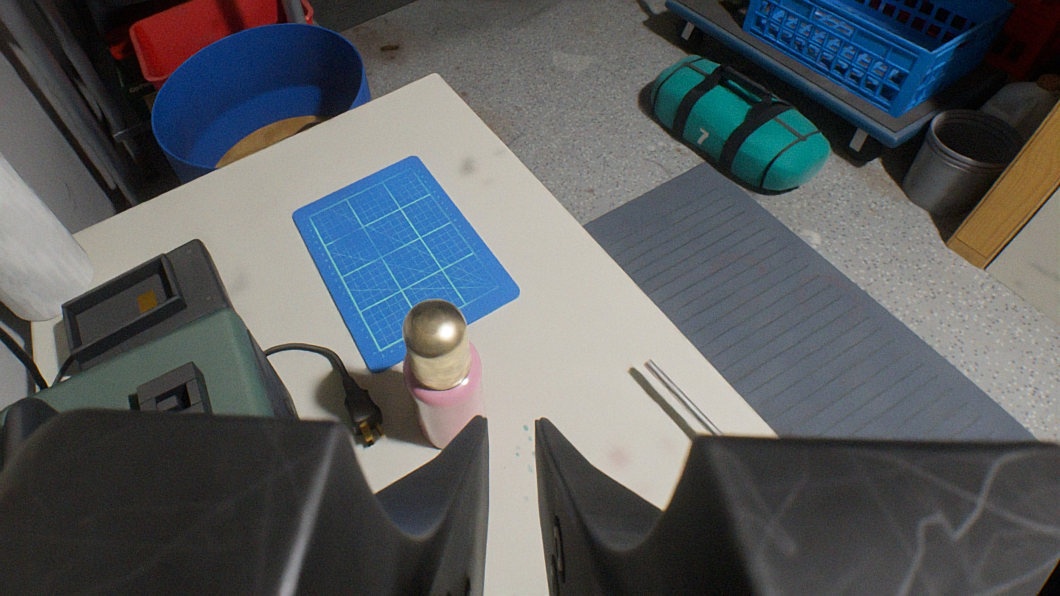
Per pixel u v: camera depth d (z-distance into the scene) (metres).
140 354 0.468
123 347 0.636
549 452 0.106
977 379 1.191
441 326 0.449
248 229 0.776
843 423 1.174
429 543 0.063
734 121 1.540
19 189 0.648
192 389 0.419
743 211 1.527
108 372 0.462
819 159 1.460
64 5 2.255
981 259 1.324
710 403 0.555
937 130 1.431
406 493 0.083
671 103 1.678
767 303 1.358
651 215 1.560
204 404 0.415
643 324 0.615
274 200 0.802
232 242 0.766
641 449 0.538
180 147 1.264
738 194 1.563
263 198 0.808
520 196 0.747
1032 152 1.149
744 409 0.547
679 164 1.662
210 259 0.706
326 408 0.606
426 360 0.451
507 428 0.568
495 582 0.489
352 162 0.827
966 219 1.319
